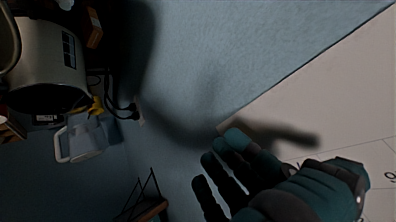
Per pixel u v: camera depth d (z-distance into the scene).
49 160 0.770
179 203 0.361
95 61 0.490
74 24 0.359
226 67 0.169
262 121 0.136
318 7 0.098
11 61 0.131
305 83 0.104
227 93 0.174
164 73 0.299
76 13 0.350
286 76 0.121
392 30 0.072
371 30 0.077
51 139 0.821
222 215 0.094
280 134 0.126
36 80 0.251
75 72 0.310
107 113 0.853
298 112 0.112
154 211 0.399
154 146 0.440
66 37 0.327
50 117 0.609
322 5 0.096
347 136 0.093
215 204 0.097
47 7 0.317
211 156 0.109
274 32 0.122
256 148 0.085
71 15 0.349
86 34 0.336
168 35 0.259
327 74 0.094
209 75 0.194
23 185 0.680
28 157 0.738
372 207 0.090
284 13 0.114
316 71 0.098
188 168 0.289
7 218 0.610
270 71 0.130
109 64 0.522
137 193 0.868
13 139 0.615
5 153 0.708
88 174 0.815
